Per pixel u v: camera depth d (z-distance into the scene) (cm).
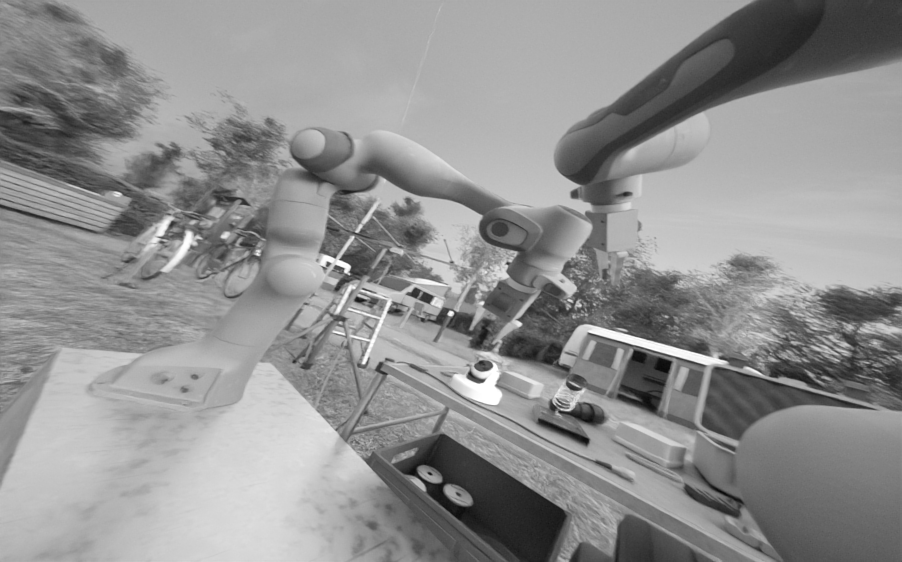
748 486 13.9
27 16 979.1
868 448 11.3
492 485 73.3
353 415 59.9
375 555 33.3
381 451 63.8
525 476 142.1
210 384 51.2
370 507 40.5
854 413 13.0
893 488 10.2
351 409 151.2
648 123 26.9
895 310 1836.0
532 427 49.9
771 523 12.6
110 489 30.5
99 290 204.7
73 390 43.8
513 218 47.4
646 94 26.1
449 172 55.5
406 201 3709.7
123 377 47.3
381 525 38.0
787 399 67.8
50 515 26.3
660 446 55.0
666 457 53.8
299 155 51.4
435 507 51.9
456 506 68.2
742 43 19.5
